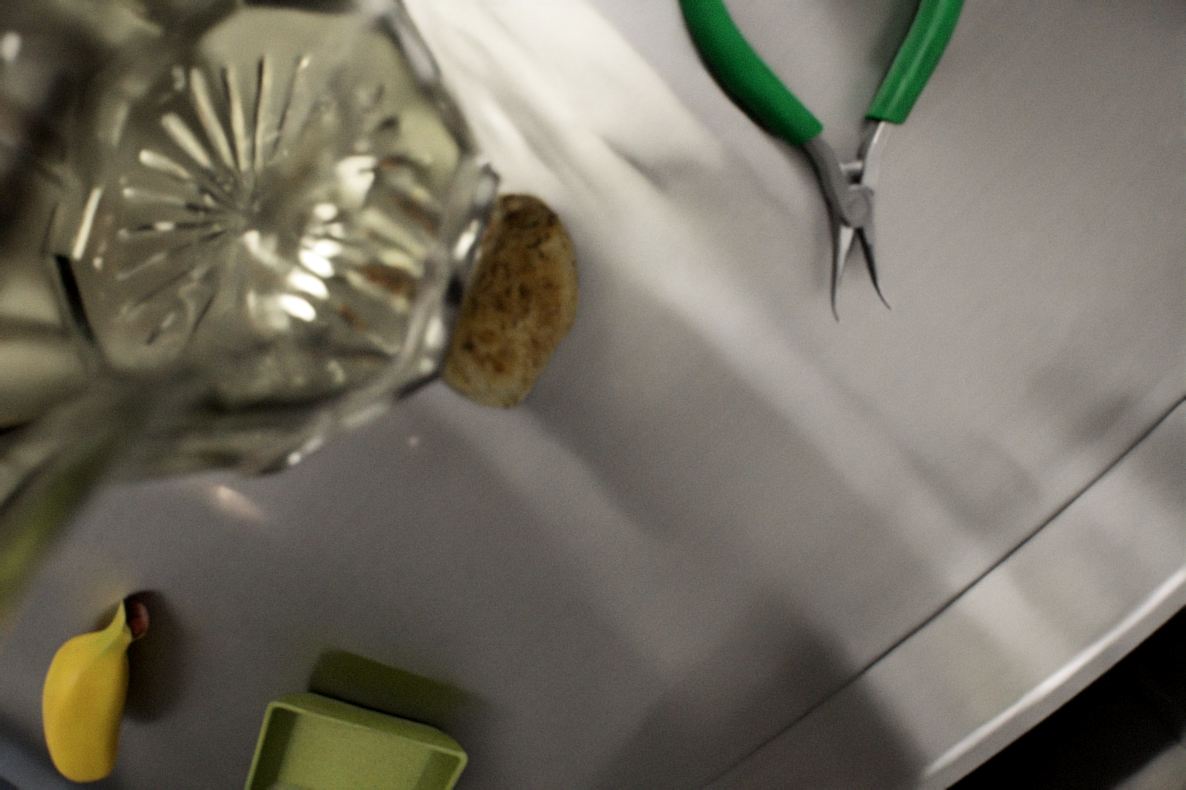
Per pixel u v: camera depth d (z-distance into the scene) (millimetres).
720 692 291
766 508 252
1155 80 197
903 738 256
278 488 232
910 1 184
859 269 216
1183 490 227
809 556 264
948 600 281
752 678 289
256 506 234
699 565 261
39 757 284
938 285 221
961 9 175
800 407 236
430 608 259
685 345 222
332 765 285
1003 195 210
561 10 179
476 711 284
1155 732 234
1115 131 203
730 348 224
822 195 206
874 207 208
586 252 207
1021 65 193
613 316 216
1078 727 261
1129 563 229
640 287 213
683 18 182
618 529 251
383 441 228
